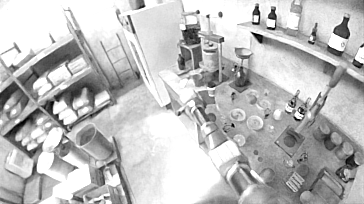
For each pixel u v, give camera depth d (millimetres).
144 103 2427
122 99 2647
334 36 322
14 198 1061
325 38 427
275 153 633
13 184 1188
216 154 397
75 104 2147
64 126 2289
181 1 1288
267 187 210
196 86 1142
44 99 1674
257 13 613
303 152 582
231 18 917
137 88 2809
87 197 1139
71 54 2093
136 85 2888
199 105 564
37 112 2166
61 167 1306
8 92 1555
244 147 706
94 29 2096
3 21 970
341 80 433
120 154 1764
